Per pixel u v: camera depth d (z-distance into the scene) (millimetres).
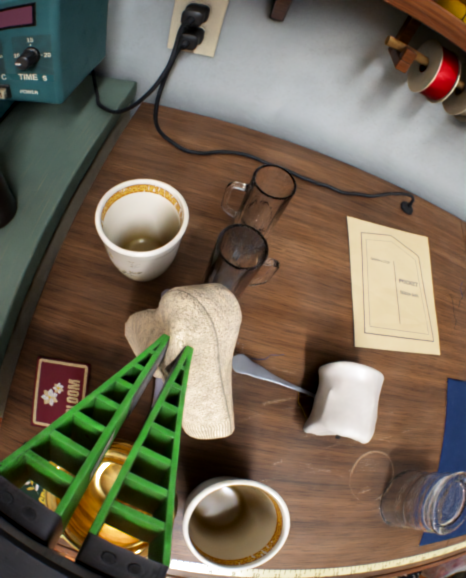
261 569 289
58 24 204
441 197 561
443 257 511
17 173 355
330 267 447
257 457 340
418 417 396
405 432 384
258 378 373
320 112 477
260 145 504
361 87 415
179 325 175
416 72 306
